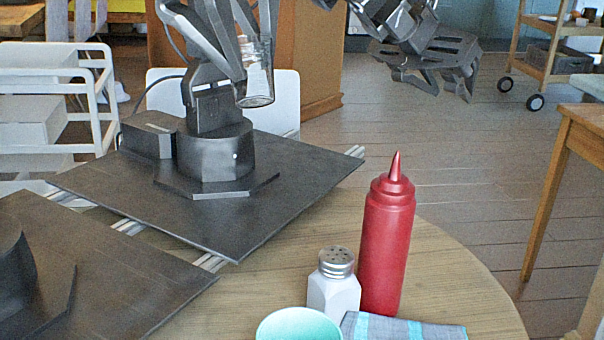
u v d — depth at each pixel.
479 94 3.886
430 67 0.615
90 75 1.487
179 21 0.373
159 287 0.621
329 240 0.774
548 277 1.929
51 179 0.844
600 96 0.955
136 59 4.279
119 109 3.248
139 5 4.293
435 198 2.426
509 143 3.065
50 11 2.145
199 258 0.719
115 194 0.811
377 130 3.145
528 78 4.345
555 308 1.777
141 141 0.921
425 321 0.630
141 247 0.691
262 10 0.418
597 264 2.018
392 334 0.600
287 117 1.231
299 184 0.870
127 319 0.571
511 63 3.836
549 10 4.946
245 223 0.755
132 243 0.698
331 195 0.896
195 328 0.601
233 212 0.781
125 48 4.574
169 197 0.811
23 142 1.573
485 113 3.515
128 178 0.859
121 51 4.481
